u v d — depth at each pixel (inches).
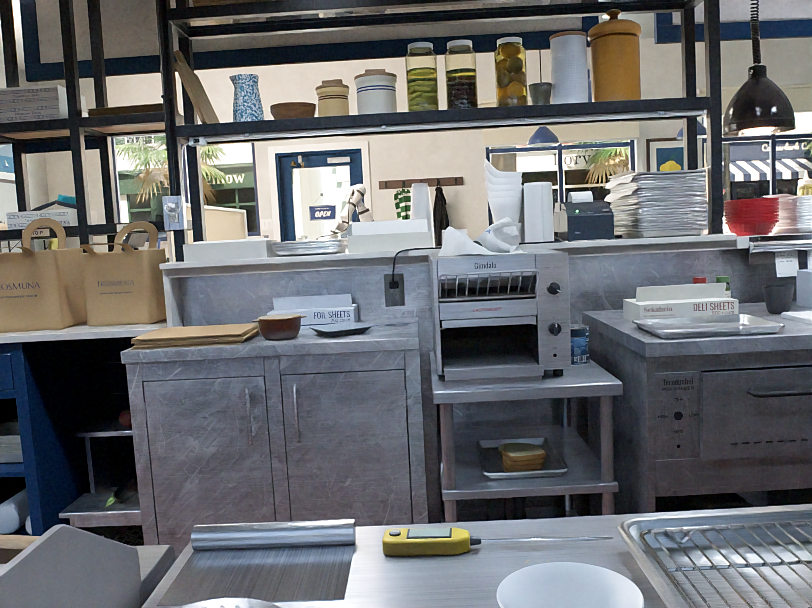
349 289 100.47
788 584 19.93
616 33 96.77
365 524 84.81
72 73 108.96
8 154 274.17
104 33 128.73
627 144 300.82
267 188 302.93
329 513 84.74
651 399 71.45
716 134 95.80
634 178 94.64
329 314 93.42
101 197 304.54
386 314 100.75
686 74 103.40
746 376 70.17
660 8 102.50
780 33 126.34
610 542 25.10
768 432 70.72
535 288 76.12
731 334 70.69
